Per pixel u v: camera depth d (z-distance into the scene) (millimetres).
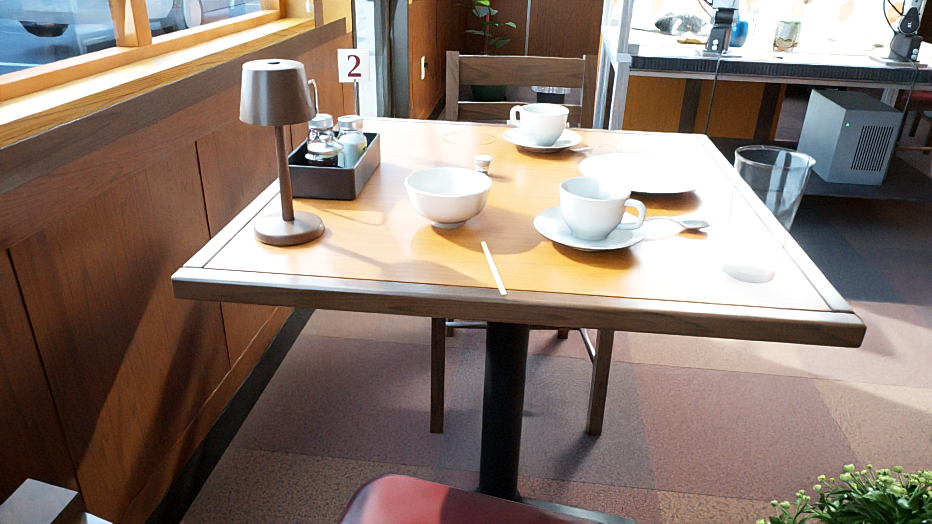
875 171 2711
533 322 734
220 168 1449
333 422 1670
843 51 2637
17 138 877
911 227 2963
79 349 1031
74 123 975
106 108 1045
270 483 1480
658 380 1872
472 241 863
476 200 863
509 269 794
